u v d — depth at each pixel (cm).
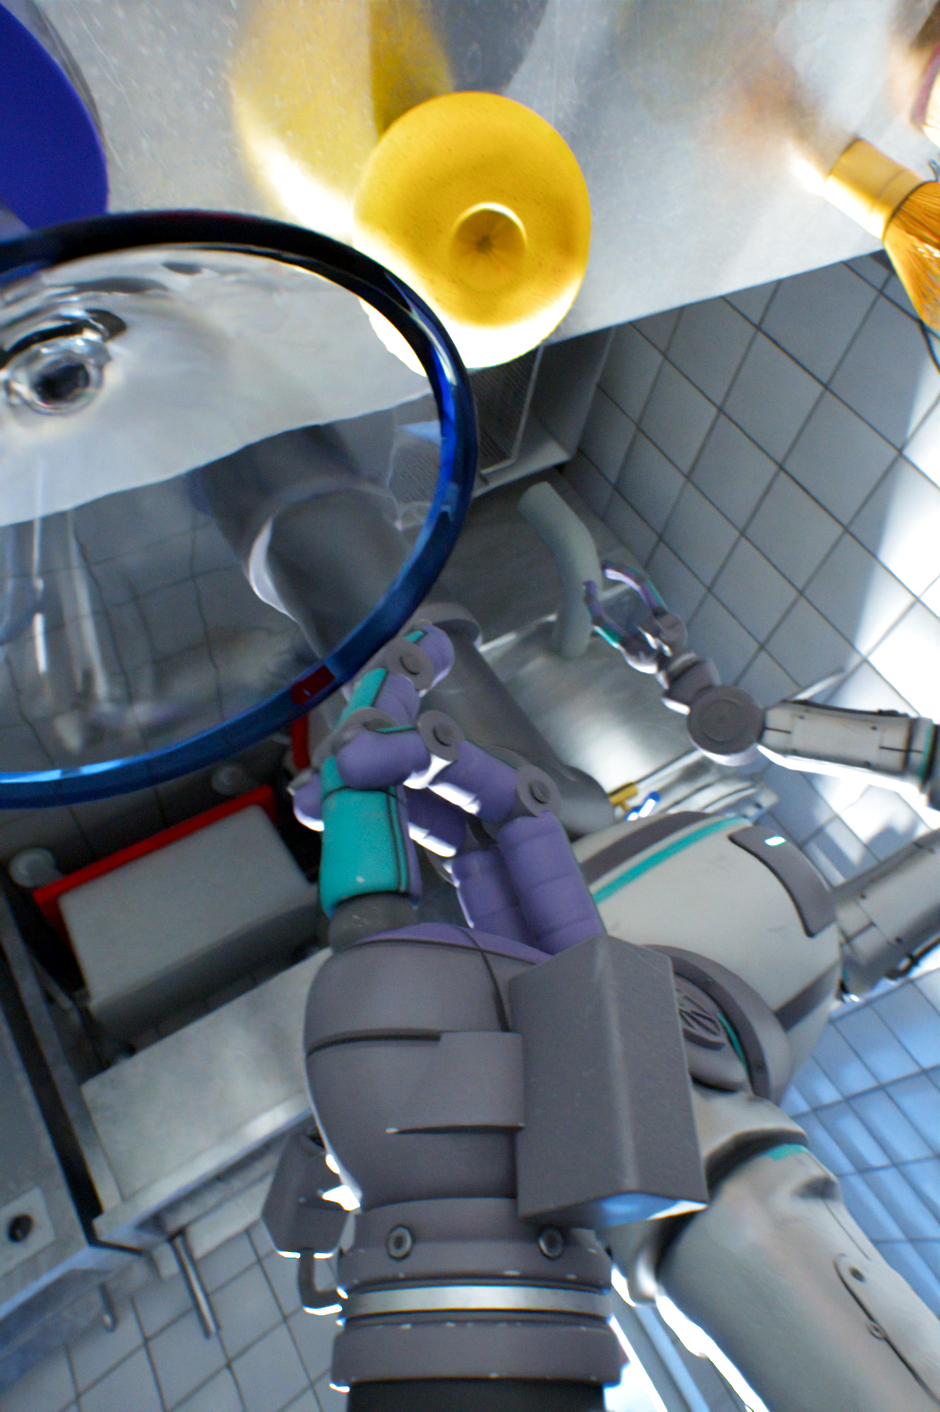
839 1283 26.5
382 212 28.2
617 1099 10.4
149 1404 217.2
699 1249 28.5
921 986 162.4
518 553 159.6
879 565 135.1
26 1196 176.0
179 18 25.7
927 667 134.9
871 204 45.8
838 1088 196.5
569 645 146.0
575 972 11.8
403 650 17.2
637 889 45.6
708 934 43.8
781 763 70.2
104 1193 180.4
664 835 48.7
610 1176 10.0
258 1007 204.6
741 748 69.5
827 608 146.7
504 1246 10.8
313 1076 12.3
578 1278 11.0
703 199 43.2
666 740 142.6
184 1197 227.5
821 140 44.8
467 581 154.1
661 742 142.1
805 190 47.1
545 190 27.7
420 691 17.0
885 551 133.3
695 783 138.8
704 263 47.0
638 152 38.7
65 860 233.9
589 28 32.9
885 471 128.3
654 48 35.2
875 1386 24.5
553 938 15.2
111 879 218.7
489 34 31.0
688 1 34.6
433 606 61.9
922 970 160.6
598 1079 10.7
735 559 160.0
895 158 49.4
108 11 24.8
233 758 241.3
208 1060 197.0
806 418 136.0
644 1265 29.8
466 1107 11.5
